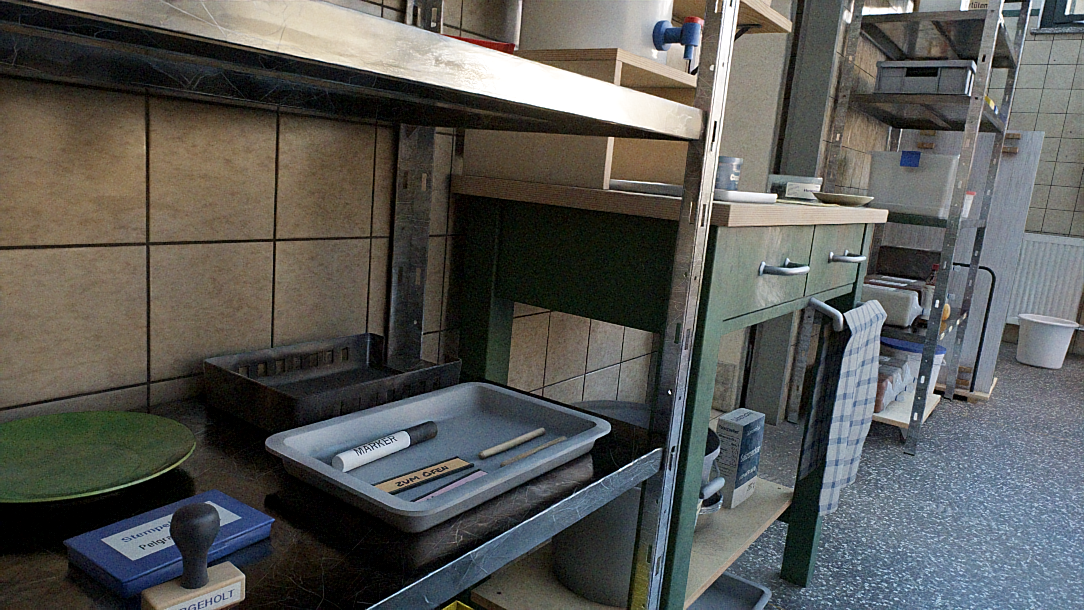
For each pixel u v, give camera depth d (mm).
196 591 439
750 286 1026
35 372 706
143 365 789
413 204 1052
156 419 696
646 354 1784
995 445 2809
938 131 3507
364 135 974
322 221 945
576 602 1186
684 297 782
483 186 1068
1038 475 2529
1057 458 2724
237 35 335
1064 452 2800
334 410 813
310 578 499
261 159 859
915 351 3185
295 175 900
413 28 418
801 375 2814
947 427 2981
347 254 986
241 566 506
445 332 1175
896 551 1887
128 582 458
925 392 2566
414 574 515
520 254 1075
